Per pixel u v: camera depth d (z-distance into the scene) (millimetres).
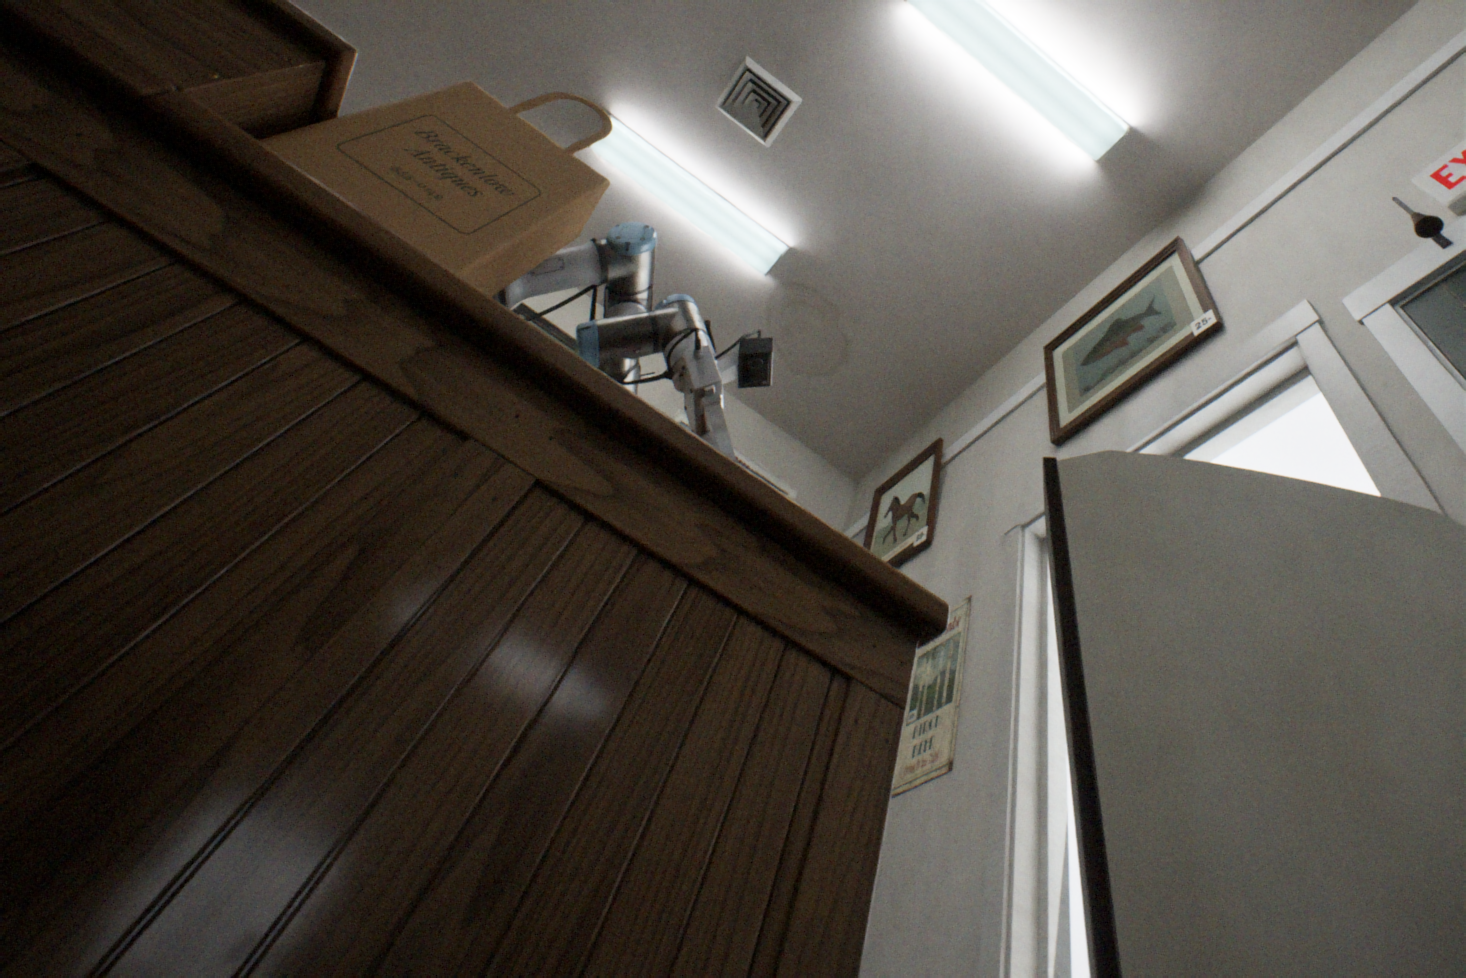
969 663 2106
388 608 436
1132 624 670
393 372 536
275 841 350
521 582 497
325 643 407
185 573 395
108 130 527
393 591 443
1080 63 2805
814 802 518
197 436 440
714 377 754
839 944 462
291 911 341
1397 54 2391
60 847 308
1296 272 2060
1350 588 714
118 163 516
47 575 363
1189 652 653
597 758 457
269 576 416
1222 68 2722
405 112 768
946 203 3189
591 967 388
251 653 385
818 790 525
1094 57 2785
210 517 418
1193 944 490
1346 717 617
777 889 467
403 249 584
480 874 386
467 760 415
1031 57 2757
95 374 433
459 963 360
